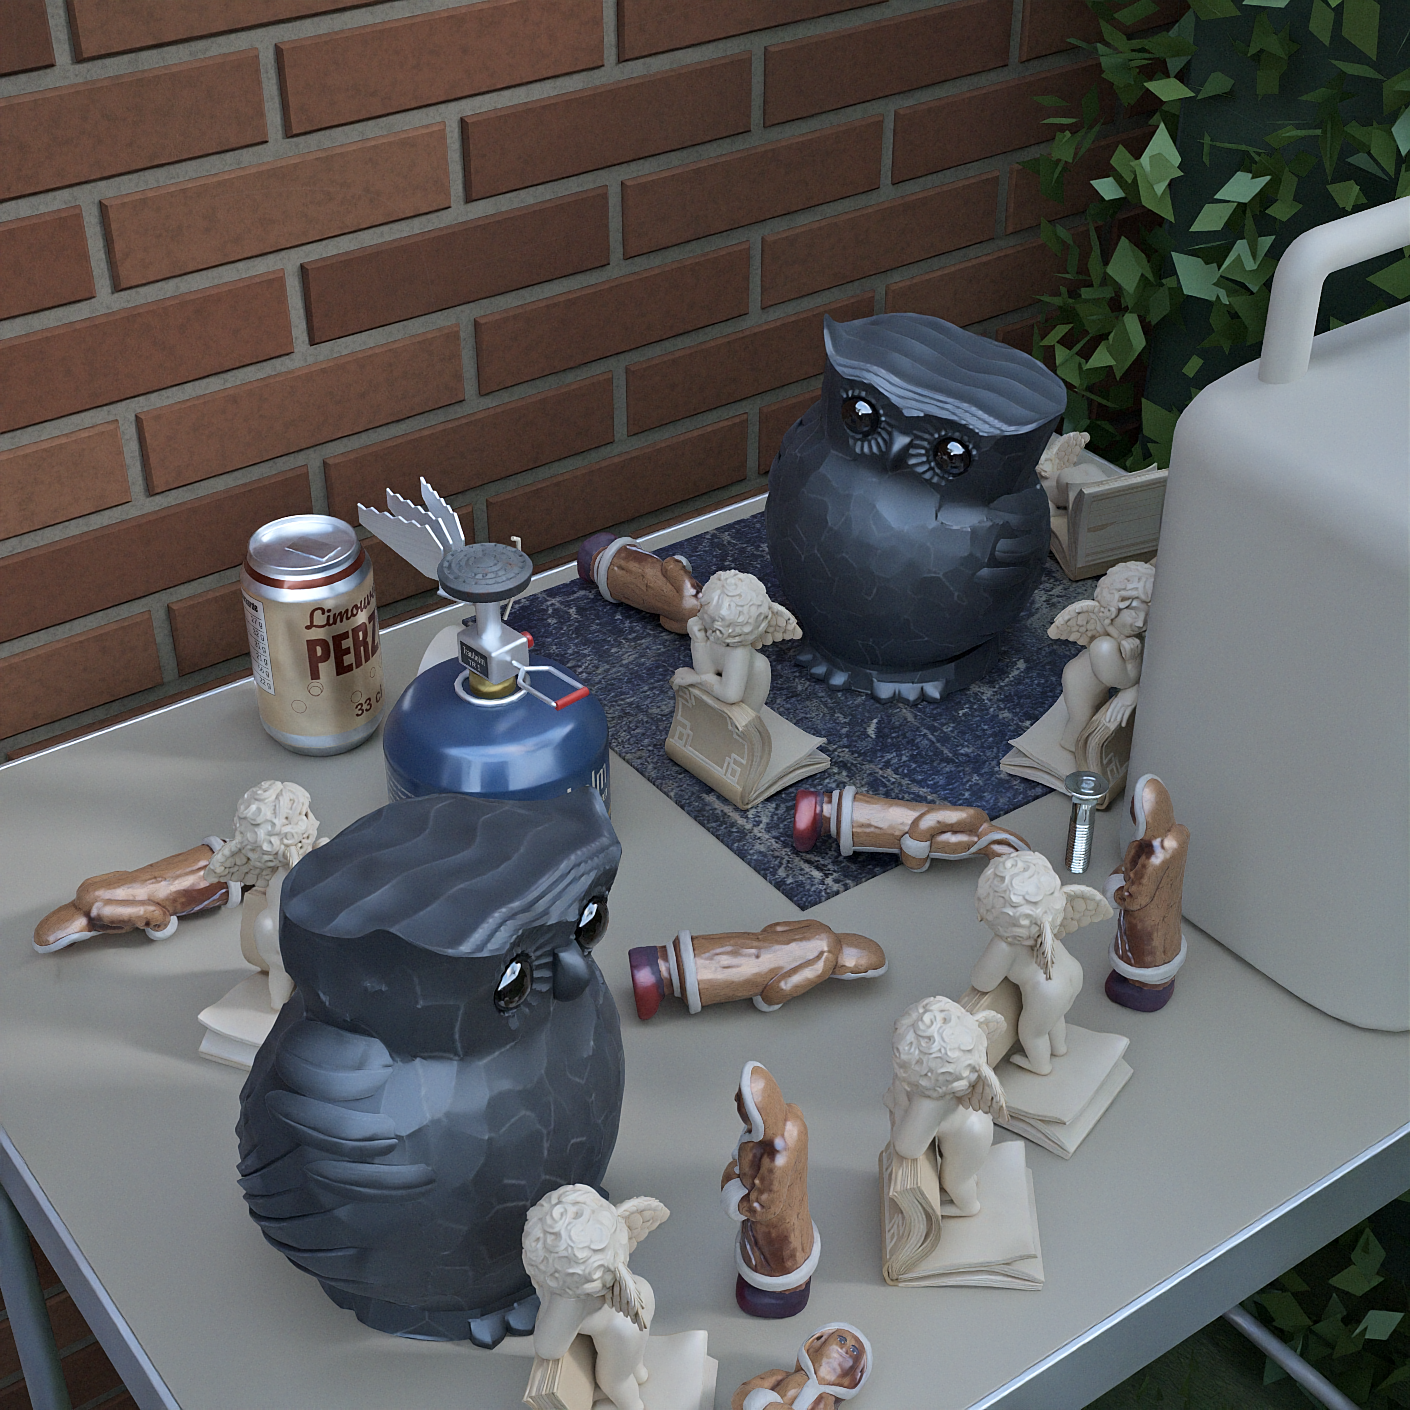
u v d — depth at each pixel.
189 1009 0.976
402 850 0.790
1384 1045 0.958
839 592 1.140
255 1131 0.777
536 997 0.770
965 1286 0.846
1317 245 0.897
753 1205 0.791
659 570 1.218
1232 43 1.376
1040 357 1.547
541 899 0.763
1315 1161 0.901
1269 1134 0.914
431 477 1.361
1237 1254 0.869
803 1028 0.966
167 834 1.081
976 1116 0.827
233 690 1.186
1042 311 1.569
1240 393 0.926
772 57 1.367
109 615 1.274
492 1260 0.781
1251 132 1.387
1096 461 1.405
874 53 1.416
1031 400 1.103
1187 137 1.432
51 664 1.261
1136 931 0.948
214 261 1.203
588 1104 0.796
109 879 0.998
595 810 0.820
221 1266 0.854
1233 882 0.984
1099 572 1.277
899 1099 0.833
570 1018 0.795
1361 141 1.281
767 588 1.270
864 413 1.095
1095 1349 0.832
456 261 1.298
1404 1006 0.949
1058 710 1.138
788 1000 0.981
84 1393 1.556
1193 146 1.430
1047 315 1.637
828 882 1.046
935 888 1.047
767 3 1.347
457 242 1.292
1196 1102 0.929
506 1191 0.768
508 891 0.766
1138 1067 0.946
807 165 1.426
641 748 1.137
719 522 1.339
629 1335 0.748
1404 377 0.908
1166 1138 0.912
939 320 1.156
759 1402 0.759
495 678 1.011
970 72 1.474
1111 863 1.063
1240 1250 0.869
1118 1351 0.845
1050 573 1.284
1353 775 0.902
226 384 1.249
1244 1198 0.884
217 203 1.188
